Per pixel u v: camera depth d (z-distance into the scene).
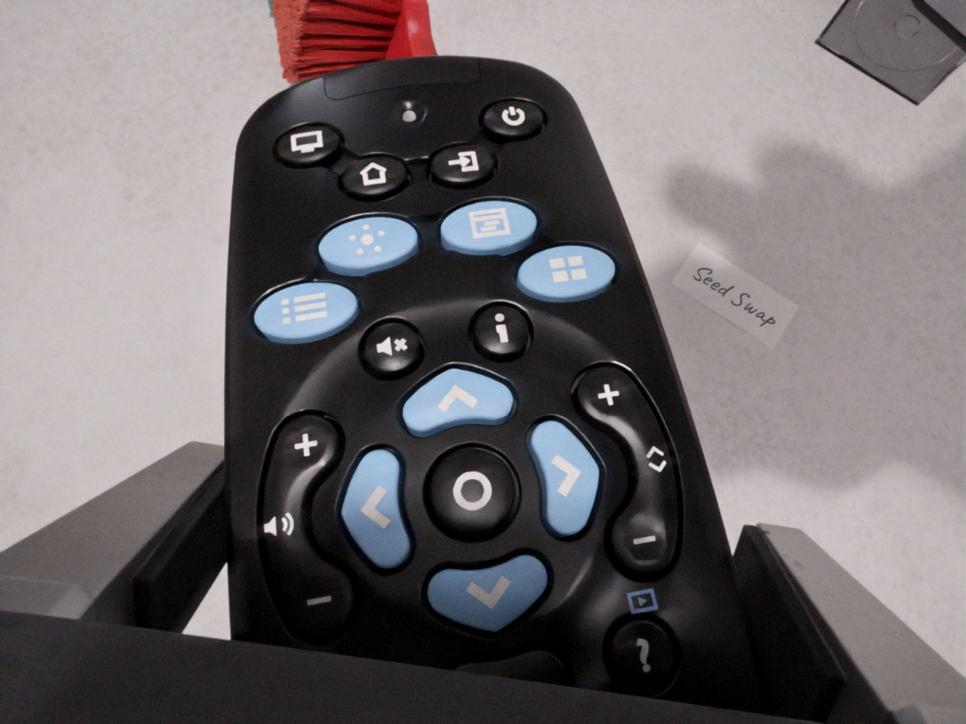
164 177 0.357
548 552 0.078
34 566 0.064
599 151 0.385
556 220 0.094
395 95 0.102
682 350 0.349
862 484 0.334
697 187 0.383
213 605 0.292
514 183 0.096
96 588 0.062
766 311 0.360
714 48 0.417
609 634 0.077
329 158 0.098
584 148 0.100
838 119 0.407
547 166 0.098
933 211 0.391
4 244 0.337
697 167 0.387
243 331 0.088
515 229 0.092
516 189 0.096
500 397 0.083
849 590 0.081
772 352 0.353
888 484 0.335
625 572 0.082
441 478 0.080
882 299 0.369
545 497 0.082
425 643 0.075
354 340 0.087
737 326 0.356
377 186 0.095
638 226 0.371
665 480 0.081
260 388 0.085
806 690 0.073
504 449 0.082
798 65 0.418
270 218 0.094
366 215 0.094
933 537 0.328
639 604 0.077
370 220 0.093
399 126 0.100
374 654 0.075
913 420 0.347
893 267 0.376
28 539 0.068
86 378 0.319
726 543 0.080
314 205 0.094
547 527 0.082
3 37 0.377
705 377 0.345
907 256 0.379
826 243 0.378
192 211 0.352
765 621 0.084
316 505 0.080
